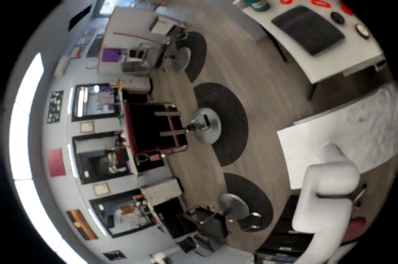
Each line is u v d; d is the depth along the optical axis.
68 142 1.483
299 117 0.868
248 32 0.827
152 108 0.980
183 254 1.595
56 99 1.348
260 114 1.149
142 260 1.202
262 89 1.084
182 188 2.524
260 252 0.361
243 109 1.278
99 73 2.245
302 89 0.798
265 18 0.268
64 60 1.329
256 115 1.183
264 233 1.129
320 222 0.097
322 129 0.352
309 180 0.190
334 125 0.307
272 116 1.061
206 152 1.799
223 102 1.447
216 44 1.350
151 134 0.894
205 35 1.441
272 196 1.102
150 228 1.879
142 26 1.495
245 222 1.375
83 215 1.111
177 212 2.431
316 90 0.702
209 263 1.195
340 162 0.166
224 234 1.033
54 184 0.943
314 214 0.120
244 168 1.362
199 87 1.698
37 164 0.673
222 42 1.277
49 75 1.047
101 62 1.882
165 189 2.222
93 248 0.709
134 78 2.569
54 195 0.827
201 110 1.719
